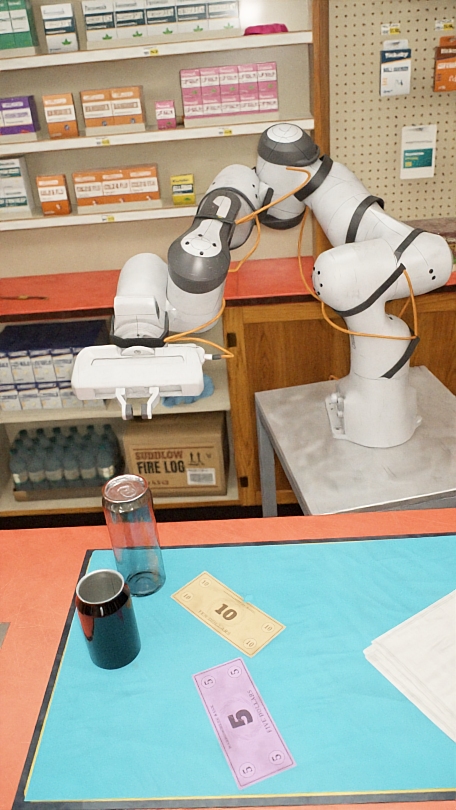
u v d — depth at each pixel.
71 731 0.768
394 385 1.253
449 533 1.005
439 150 2.066
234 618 0.894
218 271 1.054
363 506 1.155
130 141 1.928
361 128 2.058
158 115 1.913
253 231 2.214
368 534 1.020
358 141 2.058
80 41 1.942
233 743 0.739
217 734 0.750
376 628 0.862
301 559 0.982
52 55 1.819
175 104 2.024
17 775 0.728
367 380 1.256
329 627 0.869
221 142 2.076
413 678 0.788
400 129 2.038
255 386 2.157
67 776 0.721
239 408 2.193
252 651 0.843
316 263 1.167
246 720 0.762
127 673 0.832
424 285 1.174
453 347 2.075
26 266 2.288
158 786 0.704
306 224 2.199
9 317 2.025
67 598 0.954
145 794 0.697
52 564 1.017
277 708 0.773
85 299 2.060
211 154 2.095
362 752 0.719
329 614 0.888
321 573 0.954
